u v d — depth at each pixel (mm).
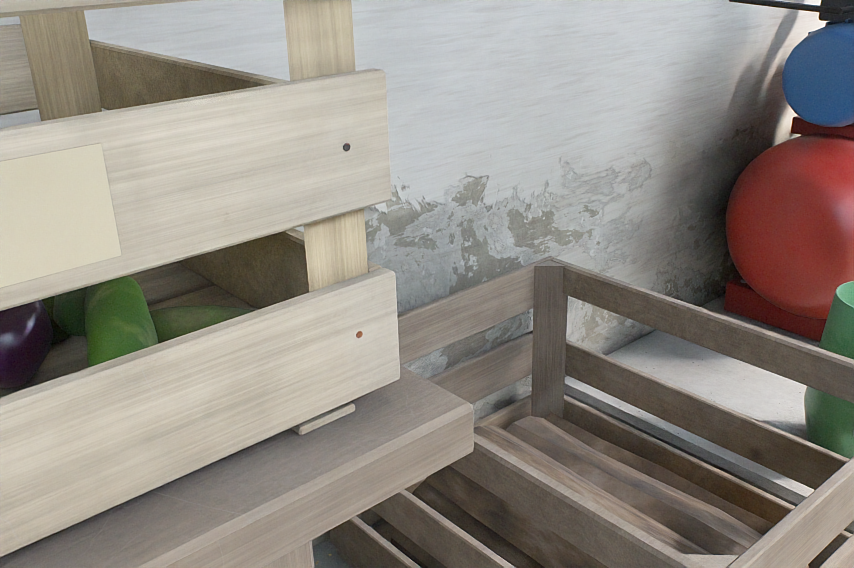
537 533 809
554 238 1099
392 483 364
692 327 918
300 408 349
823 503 619
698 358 1224
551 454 947
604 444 986
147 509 323
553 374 1099
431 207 939
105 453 296
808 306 1192
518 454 884
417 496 920
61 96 548
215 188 295
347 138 326
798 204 1147
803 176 1145
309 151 316
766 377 1169
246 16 731
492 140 973
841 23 1124
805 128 1226
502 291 1015
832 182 1125
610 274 1207
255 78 393
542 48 985
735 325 878
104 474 298
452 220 967
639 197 1201
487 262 1026
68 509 292
